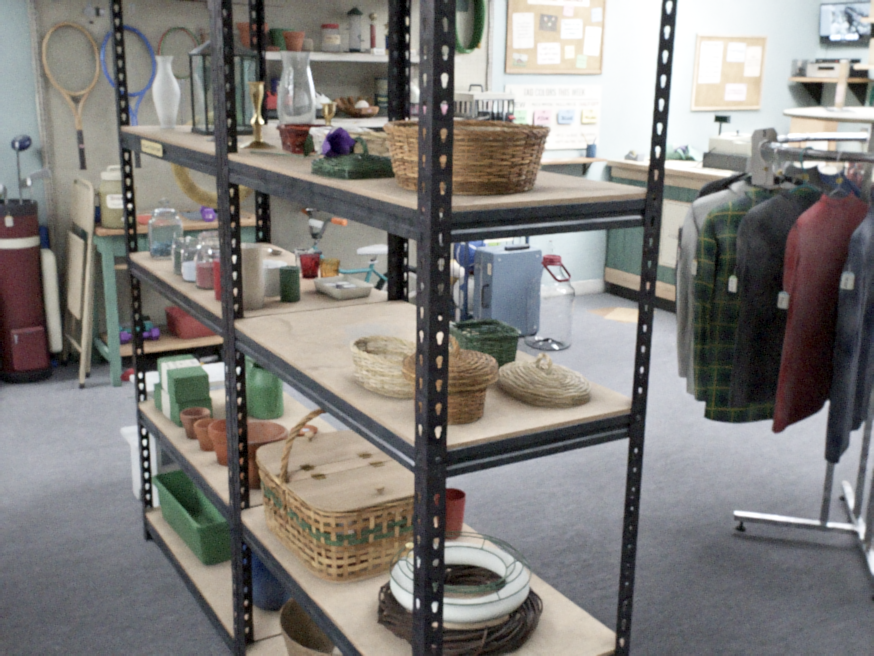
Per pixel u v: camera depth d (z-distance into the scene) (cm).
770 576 315.4
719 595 303.4
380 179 180.2
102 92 497.9
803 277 276.0
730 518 354.9
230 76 220.1
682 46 686.3
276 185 199.0
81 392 475.1
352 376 193.0
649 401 476.0
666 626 286.2
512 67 620.0
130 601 294.5
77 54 486.1
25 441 414.3
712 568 319.5
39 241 480.5
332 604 204.3
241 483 244.4
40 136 488.8
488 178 159.8
